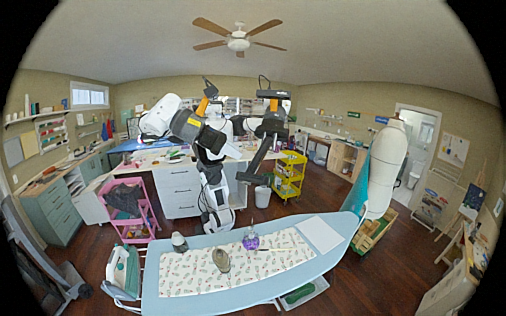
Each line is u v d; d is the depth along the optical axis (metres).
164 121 0.331
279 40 1.641
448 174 1.084
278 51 2.074
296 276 0.437
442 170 1.214
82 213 1.131
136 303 0.643
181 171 1.498
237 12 0.985
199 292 0.356
